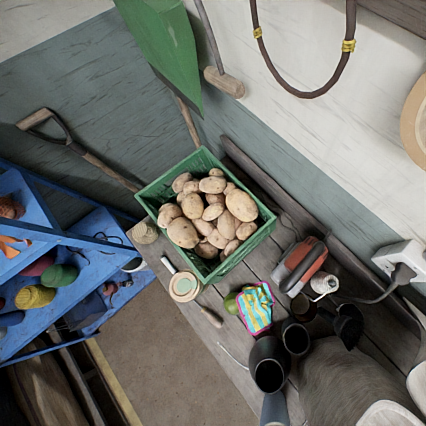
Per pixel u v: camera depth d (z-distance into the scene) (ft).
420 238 1.146
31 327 3.034
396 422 1.220
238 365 2.022
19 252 2.069
